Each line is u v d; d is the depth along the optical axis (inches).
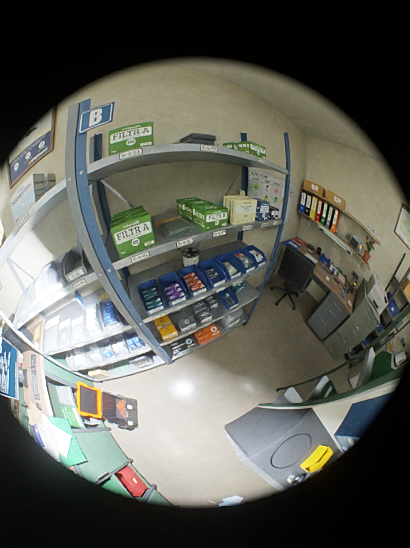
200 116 13.01
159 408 36.34
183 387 44.31
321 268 47.62
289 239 65.98
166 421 31.65
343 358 32.89
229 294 48.26
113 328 24.55
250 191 36.02
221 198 34.65
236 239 48.00
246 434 14.98
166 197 28.21
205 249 43.36
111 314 24.26
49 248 17.68
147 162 15.77
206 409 36.55
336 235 35.74
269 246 61.51
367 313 17.14
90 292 32.51
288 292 69.79
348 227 30.23
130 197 24.06
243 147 14.07
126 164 11.98
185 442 23.09
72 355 27.01
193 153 13.06
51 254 18.90
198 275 33.62
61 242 19.66
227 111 11.65
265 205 23.21
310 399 13.06
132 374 46.94
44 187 4.60
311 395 13.83
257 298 48.74
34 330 18.85
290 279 55.43
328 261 51.94
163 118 11.31
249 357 52.05
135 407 33.45
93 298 30.51
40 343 16.74
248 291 49.22
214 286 31.71
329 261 51.41
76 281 14.46
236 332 61.61
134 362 38.77
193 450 19.13
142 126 6.16
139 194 24.65
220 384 44.65
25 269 12.76
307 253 56.24
